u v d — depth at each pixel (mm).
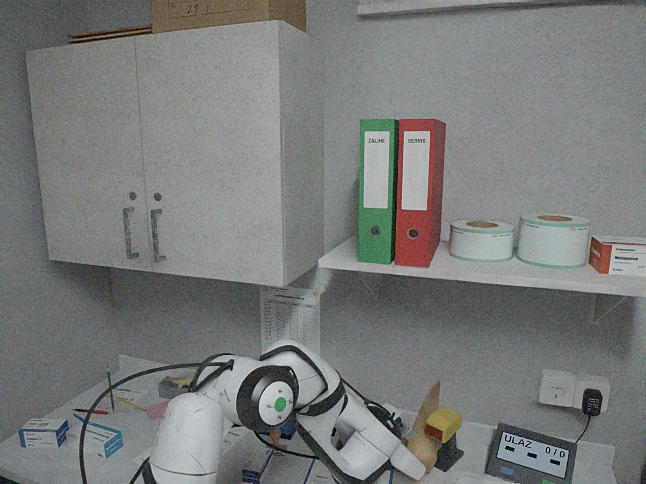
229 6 1068
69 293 1573
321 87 1292
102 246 1329
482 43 1152
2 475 1247
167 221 1230
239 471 1251
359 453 990
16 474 1220
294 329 1515
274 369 757
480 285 1281
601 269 969
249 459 1240
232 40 1060
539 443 1191
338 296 1437
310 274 1454
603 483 1180
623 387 1204
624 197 1114
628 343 1178
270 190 1107
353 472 971
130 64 1168
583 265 1029
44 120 1308
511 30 1123
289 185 1137
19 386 1411
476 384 1343
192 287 1623
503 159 1193
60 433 1346
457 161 1234
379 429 1002
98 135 1251
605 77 1075
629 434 1223
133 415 1507
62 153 1309
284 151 1096
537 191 1181
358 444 1002
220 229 1178
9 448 1324
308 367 848
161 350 1736
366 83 1272
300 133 1177
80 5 1514
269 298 1523
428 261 1021
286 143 1102
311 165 1265
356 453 992
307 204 1259
